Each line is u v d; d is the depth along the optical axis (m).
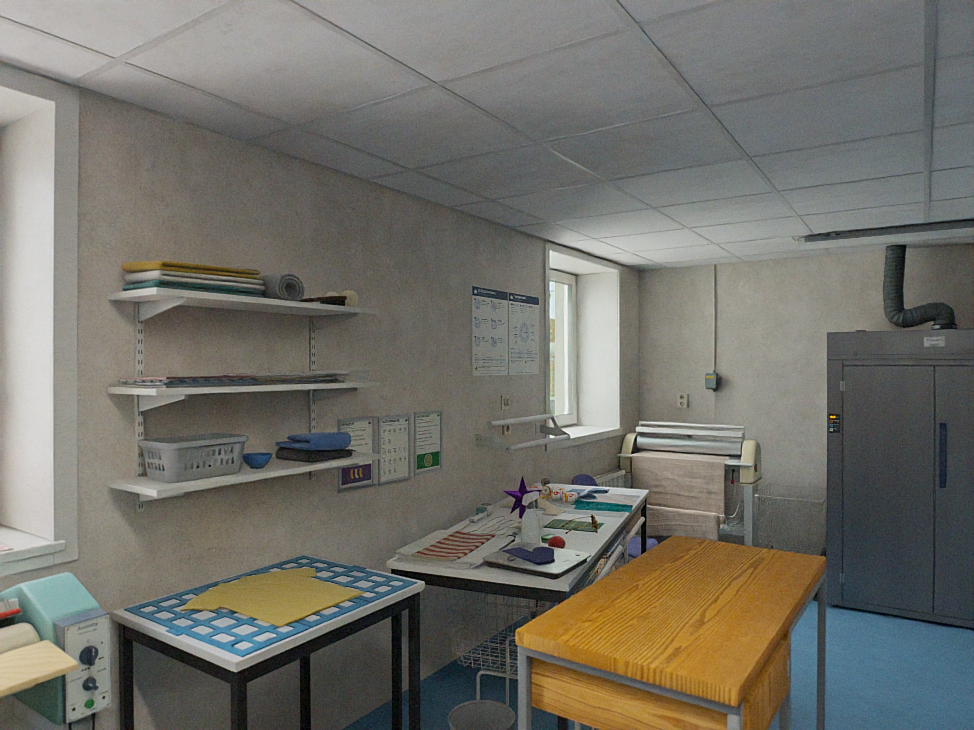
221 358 2.294
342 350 2.773
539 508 3.374
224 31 1.584
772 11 1.496
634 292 5.551
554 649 1.455
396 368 3.056
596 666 1.396
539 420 4.181
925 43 1.630
